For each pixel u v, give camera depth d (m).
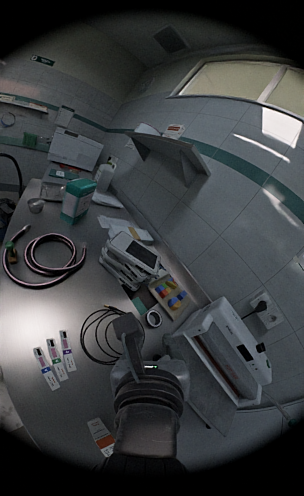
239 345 0.232
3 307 0.143
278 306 0.289
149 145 0.653
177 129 0.486
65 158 1.007
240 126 0.346
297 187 0.234
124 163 1.033
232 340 0.252
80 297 0.294
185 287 0.587
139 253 0.389
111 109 1.234
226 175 0.450
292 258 0.270
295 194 0.245
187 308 0.490
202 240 0.555
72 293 0.288
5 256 0.206
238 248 0.435
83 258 0.378
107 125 1.434
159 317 0.364
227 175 0.447
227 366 0.193
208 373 0.212
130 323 0.097
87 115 1.150
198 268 0.568
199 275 0.563
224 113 0.380
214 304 0.350
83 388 0.127
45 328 0.182
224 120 0.393
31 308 0.191
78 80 0.636
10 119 0.526
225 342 0.246
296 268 0.255
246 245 0.411
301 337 0.175
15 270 0.217
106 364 0.193
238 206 0.428
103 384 0.153
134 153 0.928
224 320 0.282
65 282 0.297
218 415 0.098
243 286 0.411
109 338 0.252
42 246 0.323
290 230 0.276
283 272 0.294
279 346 0.237
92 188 0.483
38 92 0.493
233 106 0.330
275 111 0.189
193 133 0.536
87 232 0.506
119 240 0.381
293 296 0.249
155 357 0.255
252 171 0.363
